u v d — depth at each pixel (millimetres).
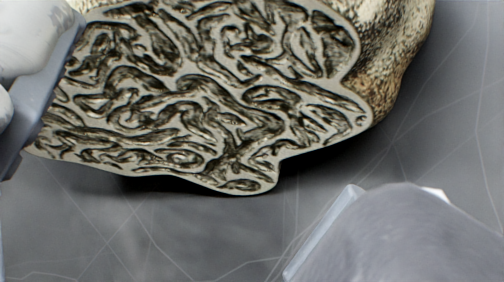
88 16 168
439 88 193
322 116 182
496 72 190
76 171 213
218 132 188
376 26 167
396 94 182
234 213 204
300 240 201
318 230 164
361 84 176
